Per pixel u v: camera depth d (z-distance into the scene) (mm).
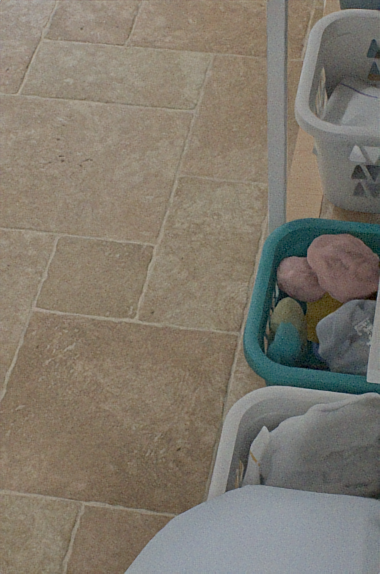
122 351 2519
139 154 2884
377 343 1241
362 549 1204
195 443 2369
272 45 2124
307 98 2362
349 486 2005
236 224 2726
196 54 3103
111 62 3100
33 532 2265
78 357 2515
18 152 2910
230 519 1223
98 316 2583
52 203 2798
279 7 2066
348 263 2216
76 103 3010
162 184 2818
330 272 2215
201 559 1196
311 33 2484
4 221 2770
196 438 2376
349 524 1219
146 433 2389
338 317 2137
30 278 2658
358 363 2116
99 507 2291
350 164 2388
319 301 2267
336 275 2208
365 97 2512
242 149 2877
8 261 2692
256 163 2845
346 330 2126
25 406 2445
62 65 3103
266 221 2729
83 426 2407
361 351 2117
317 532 1215
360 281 2206
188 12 3212
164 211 2764
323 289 2233
